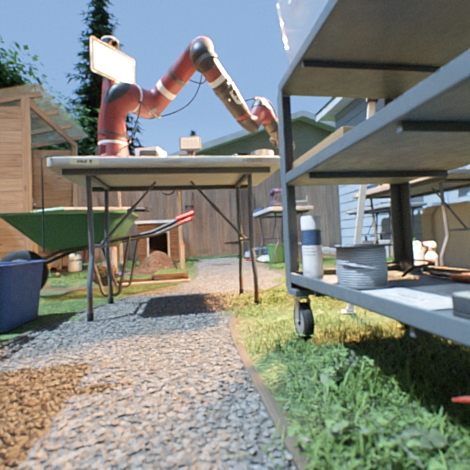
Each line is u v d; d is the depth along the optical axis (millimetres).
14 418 680
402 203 1223
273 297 1853
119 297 2201
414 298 665
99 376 872
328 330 1135
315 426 599
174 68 1612
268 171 1655
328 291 815
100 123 1557
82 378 876
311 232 1068
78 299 2183
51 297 2345
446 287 776
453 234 2815
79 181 1807
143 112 1663
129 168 1546
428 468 459
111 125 1553
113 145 1557
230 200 6704
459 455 503
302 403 683
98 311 1754
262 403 696
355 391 659
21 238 3800
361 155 762
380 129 583
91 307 1521
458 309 463
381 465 482
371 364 787
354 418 617
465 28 829
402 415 620
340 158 782
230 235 6671
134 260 2692
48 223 2157
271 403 675
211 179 1922
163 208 6579
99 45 1554
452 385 701
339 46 883
